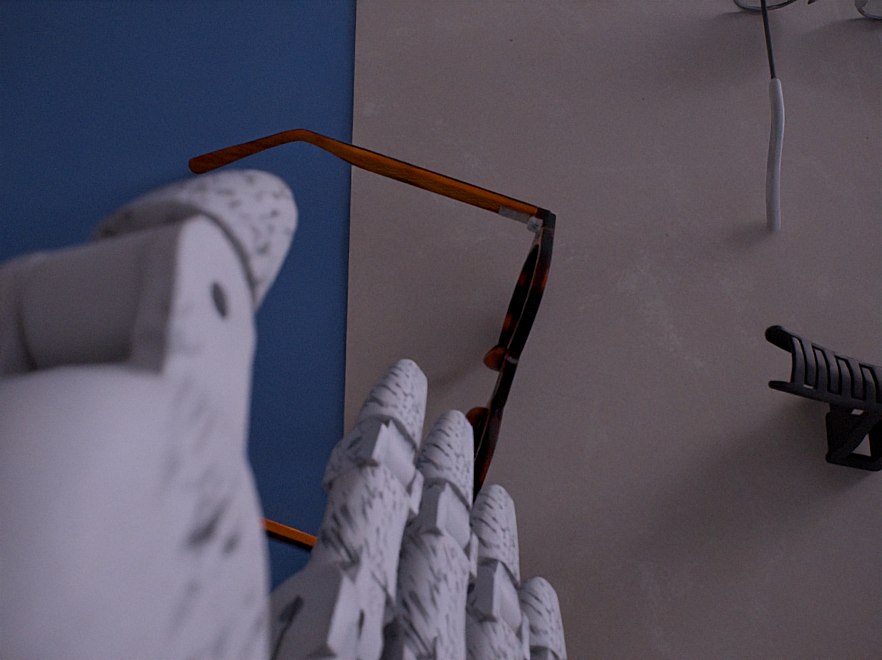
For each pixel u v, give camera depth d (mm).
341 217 283
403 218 287
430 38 332
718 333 287
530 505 244
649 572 241
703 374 278
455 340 267
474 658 132
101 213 267
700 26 367
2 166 269
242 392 53
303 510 232
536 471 250
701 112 340
